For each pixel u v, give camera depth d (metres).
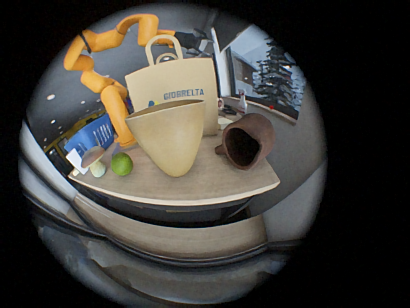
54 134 1.767
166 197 0.176
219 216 0.496
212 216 0.514
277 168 0.305
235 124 0.130
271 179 0.123
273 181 0.116
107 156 0.392
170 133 0.104
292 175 0.168
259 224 0.239
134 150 0.362
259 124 0.109
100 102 4.147
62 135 3.080
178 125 0.099
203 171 0.209
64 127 2.433
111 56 0.659
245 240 0.215
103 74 1.150
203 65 0.160
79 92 1.114
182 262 0.204
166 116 0.088
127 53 0.800
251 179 0.150
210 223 0.690
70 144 0.295
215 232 0.323
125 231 0.390
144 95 0.240
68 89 0.627
